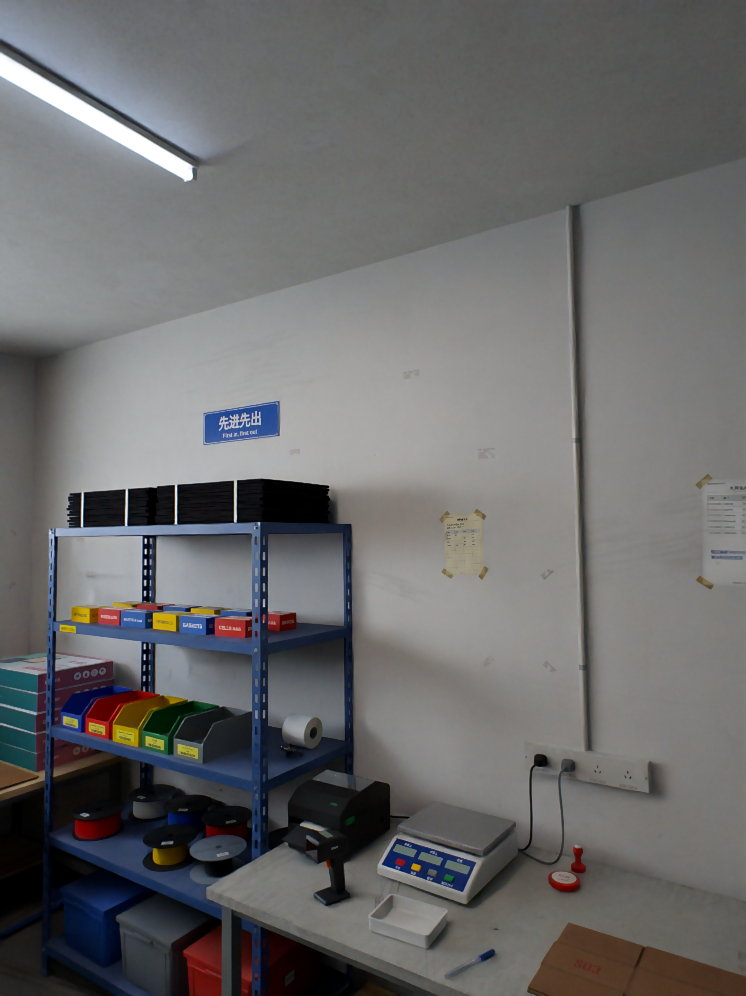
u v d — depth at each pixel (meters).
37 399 3.820
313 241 2.359
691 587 1.889
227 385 2.965
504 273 2.250
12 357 3.744
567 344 2.119
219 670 2.914
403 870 1.848
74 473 3.585
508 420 2.218
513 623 2.177
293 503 2.358
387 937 1.606
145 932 2.383
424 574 2.369
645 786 1.900
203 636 2.306
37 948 2.851
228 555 2.914
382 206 2.115
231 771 2.193
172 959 2.322
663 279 1.968
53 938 2.721
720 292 1.882
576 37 1.406
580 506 2.058
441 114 1.658
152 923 2.429
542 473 2.146
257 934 2.059
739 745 1.807
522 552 2.171
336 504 2.600
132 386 3.341
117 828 2.731
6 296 2.857
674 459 1.929
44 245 2.368
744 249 1.853
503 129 1.722
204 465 3.024
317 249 2.425
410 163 1.874
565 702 2.072
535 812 2.109
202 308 3.032
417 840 1.932
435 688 2.325
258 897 1.791
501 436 2.230
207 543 2.991
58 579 3.624
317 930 1.638
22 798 2.758
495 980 1.446
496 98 1.599
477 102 1.613
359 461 2.548
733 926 1.636
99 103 1.596
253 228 2.256
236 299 2.922
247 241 2.354
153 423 3.237
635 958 1.503
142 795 2.896
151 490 2.568
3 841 3.459
